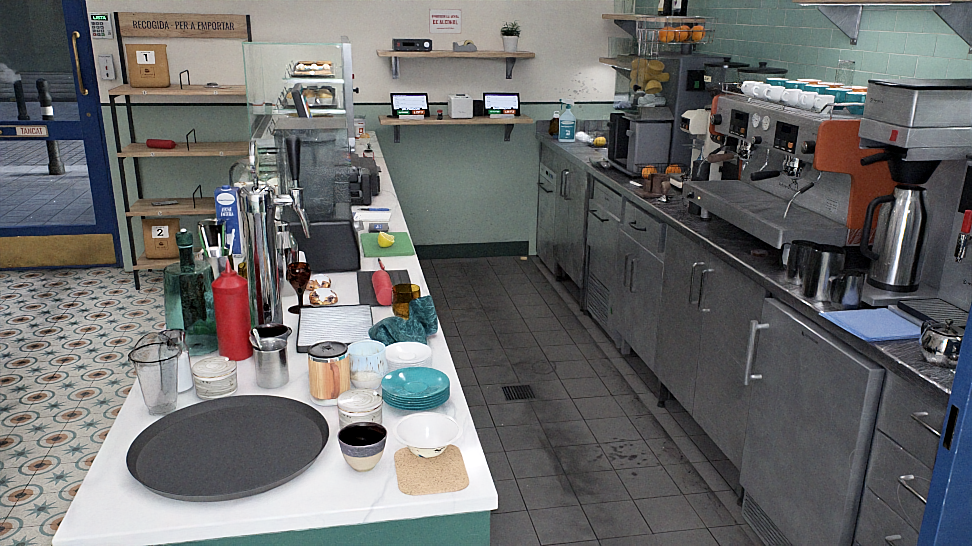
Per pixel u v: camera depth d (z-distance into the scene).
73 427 3.356
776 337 2.483
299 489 1.377
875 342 2.082
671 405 3.623
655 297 3.525
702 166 3.271
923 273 2.432
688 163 4.038
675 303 3.316
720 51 4.189
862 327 2.147
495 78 5.316
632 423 3.462
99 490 1.367
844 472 2.176
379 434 1.458
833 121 2.465
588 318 4.617
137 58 4.633
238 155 4.798
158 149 4.794
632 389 3.764
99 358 4.000
